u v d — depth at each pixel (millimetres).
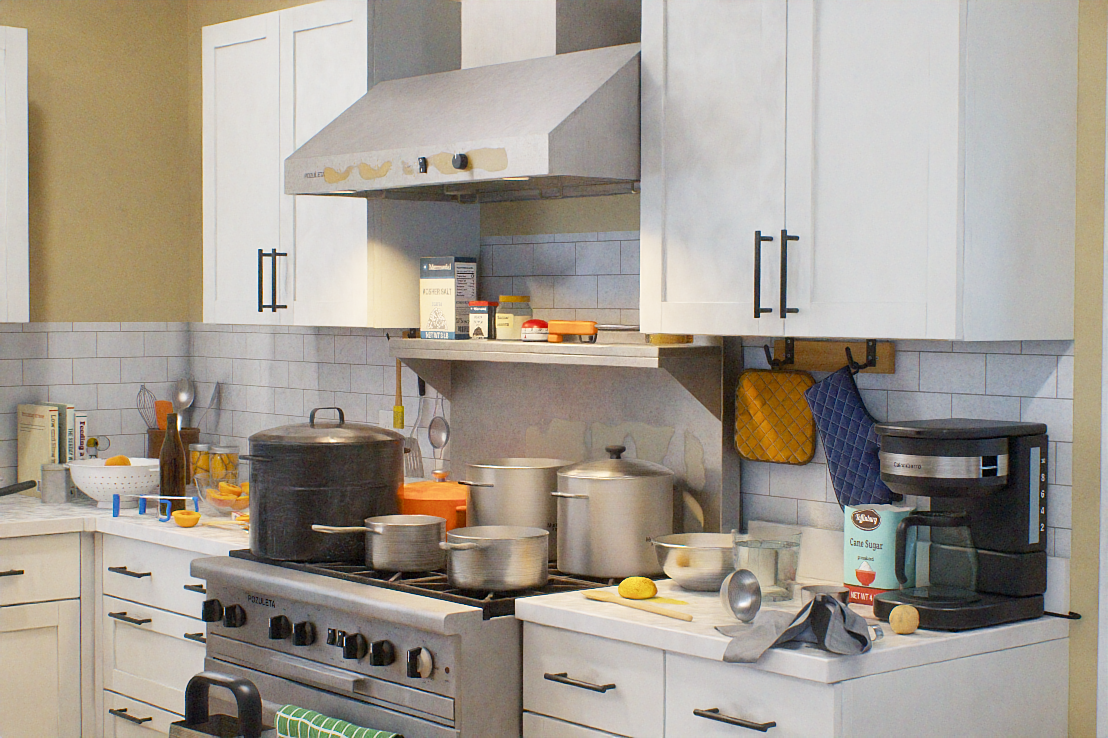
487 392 4355
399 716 3493
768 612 3109
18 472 5236
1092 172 3211
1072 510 3256
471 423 4404
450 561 3563
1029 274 3154
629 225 4110
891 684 2951
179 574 4421
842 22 3212
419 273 4402
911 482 3124
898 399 3544
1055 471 3280
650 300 3582
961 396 3432
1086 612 3239
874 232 3168
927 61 3074
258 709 1569
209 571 3958
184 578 4403
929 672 3013
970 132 3038
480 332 4203
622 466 3714
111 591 4689
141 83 5480
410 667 3416
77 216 5361
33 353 5286
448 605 3421
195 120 5552
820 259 3261
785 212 3316
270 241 4625
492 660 3404
